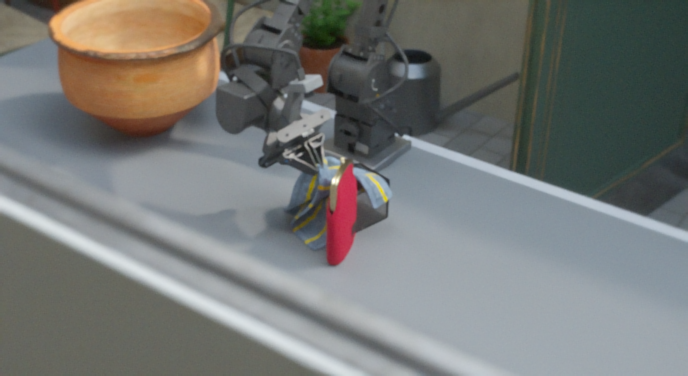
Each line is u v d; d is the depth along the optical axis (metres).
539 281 1.604
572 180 2.720
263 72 1.645
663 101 2.931
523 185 1.849
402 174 1.876
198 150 1.942
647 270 1.632
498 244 1.689
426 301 1.557
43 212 0.428
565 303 1.557
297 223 1.709
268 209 1.770
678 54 2.879
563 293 1.578
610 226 1.739
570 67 2.477
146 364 0.415
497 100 3.659
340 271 1.619
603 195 2.860
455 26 3.628
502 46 3.550
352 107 1.860
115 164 1.893
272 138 1.609
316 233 1.695
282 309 0.386
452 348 1.465
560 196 1.824
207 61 1.891
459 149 3.498
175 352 0.399
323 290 1.577
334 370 0.347
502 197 1.813
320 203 1.714
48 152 1.928
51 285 0.434
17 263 0.443
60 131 1.998
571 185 2.728
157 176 1.859
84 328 0.433
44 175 0.454
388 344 0.361
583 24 2.441
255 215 1.753
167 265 0.397
